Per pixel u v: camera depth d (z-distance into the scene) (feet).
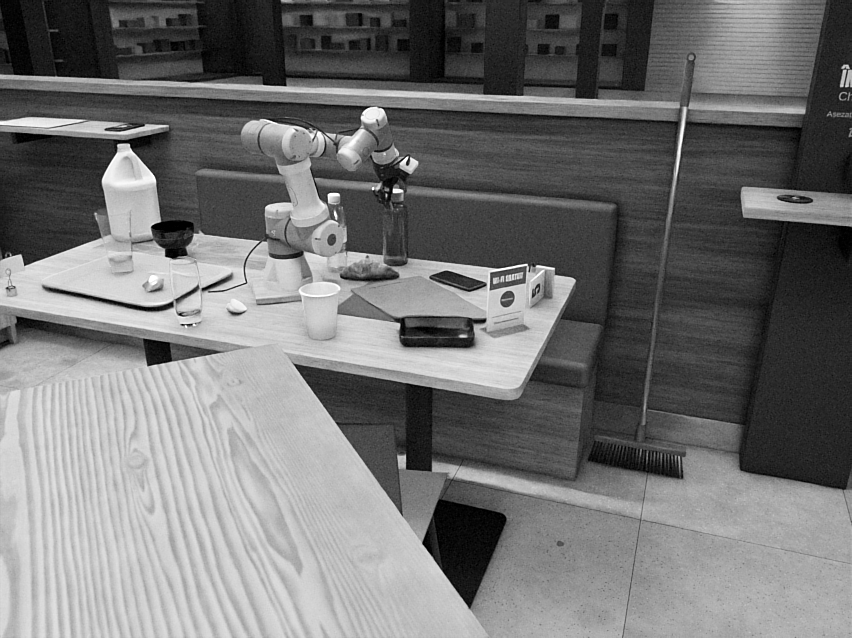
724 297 7.914
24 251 11.147
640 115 7.477
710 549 6.950
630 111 7.495
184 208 9.869
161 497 2.342
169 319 5.758
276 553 2.103
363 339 5.426
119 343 11.138
